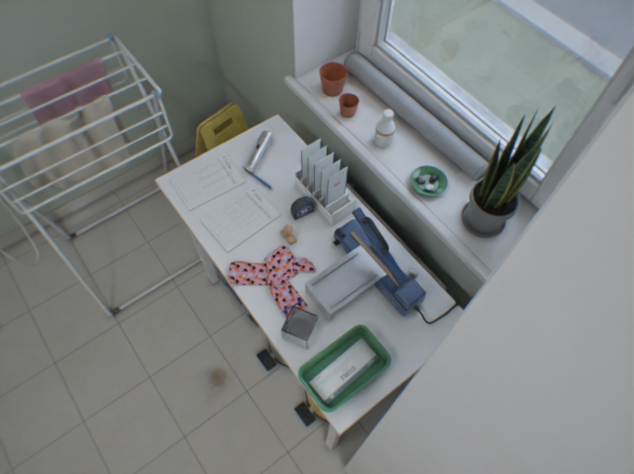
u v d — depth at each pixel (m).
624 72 1.064
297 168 1.677
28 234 2.407
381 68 1.782
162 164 2.654
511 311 0.347
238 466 1.925
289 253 1.497
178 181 1.633
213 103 2.579
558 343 0.321
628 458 0.322
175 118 2.486
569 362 0.322
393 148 1.636
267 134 1.694
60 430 1.973
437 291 1.460
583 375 0.316
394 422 0.806
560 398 0.353
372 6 1.639
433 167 1.577
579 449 0.368
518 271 0.316
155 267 2.352
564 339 0.313
